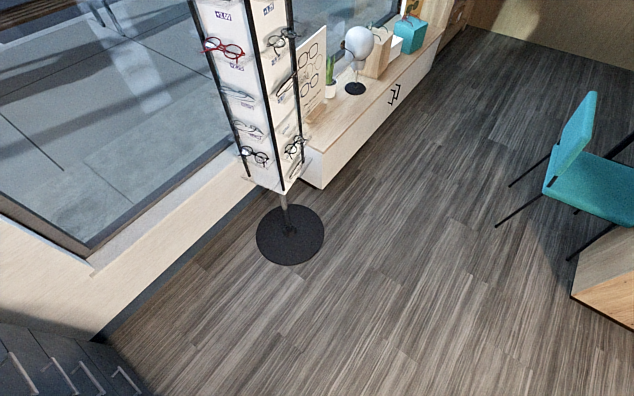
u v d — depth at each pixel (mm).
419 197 2064
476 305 1630
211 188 1636
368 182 2144
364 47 1723
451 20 3335
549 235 1887
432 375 1435
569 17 3012
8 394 717
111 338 1533
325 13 3782
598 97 2738
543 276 1727
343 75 2154
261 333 1546
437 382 1417
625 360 1472
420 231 1905
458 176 2177
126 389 1175
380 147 2355
